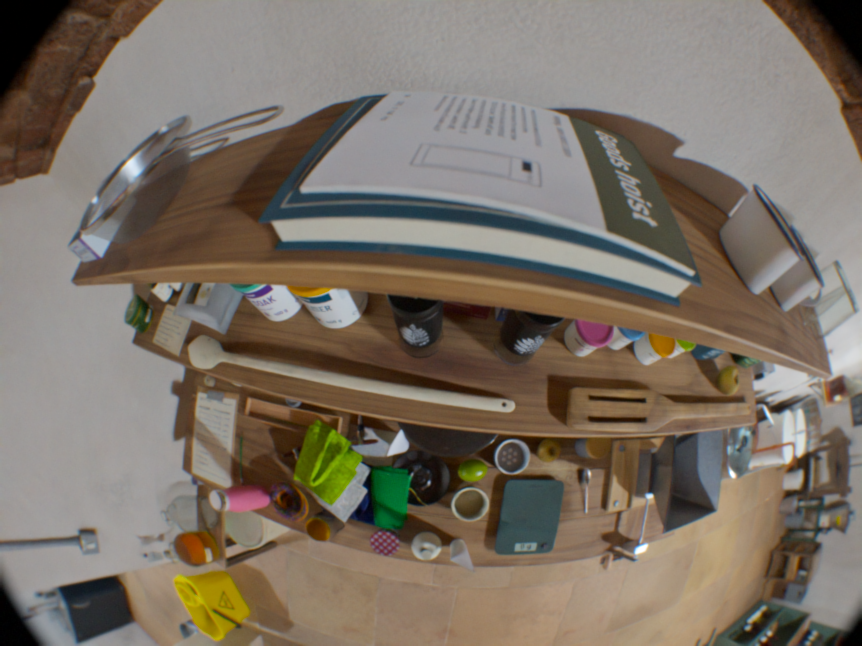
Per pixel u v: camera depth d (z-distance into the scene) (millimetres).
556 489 648
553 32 104
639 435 365
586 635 917
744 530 984
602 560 1190
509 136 135
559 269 130
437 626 1050
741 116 73
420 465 685
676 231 113
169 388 744
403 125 138
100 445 319
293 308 422
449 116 144
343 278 141
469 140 130
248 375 393
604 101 156
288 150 183
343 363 405
